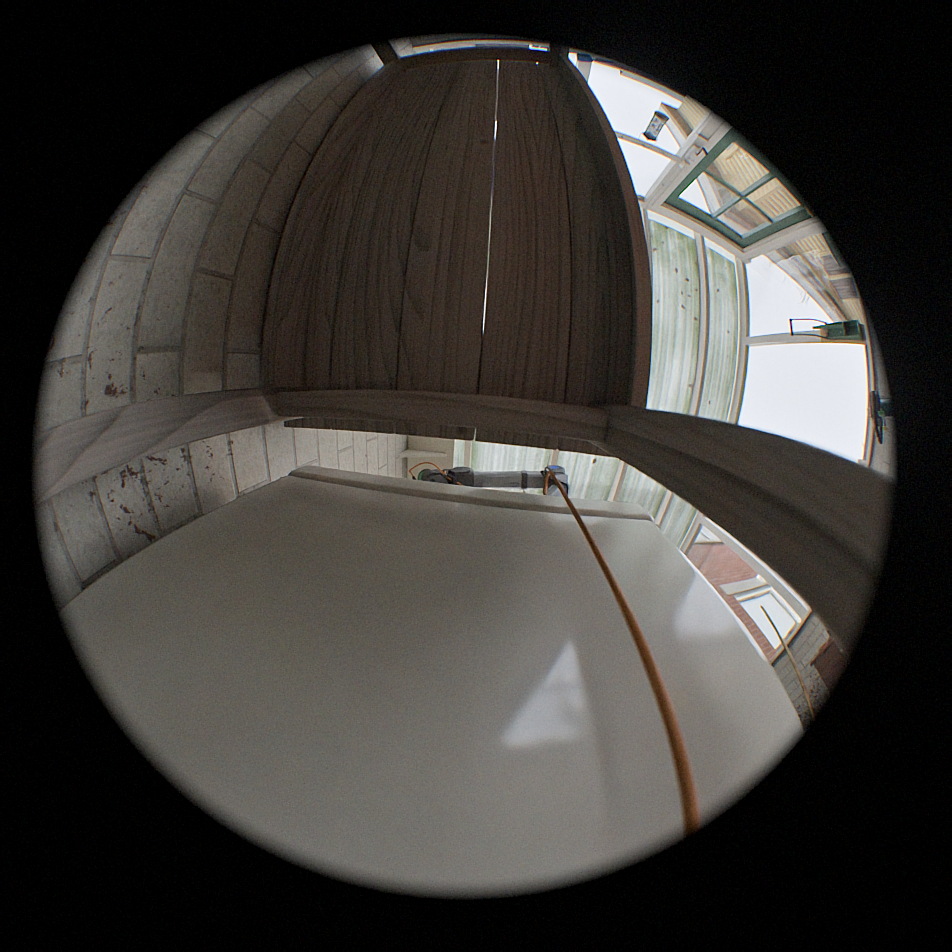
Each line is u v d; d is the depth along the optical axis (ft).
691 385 4.690
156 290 0.285
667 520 6.169
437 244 0.854
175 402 0.429
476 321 0.942
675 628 0.331
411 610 0.418
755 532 0.178
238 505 0.670
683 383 4.733
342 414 0.883
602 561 0.423
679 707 0.171
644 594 0.446
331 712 0.200
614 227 0.631
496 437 1.065
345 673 0.267
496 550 0.632
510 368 0.978
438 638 0.362
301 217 0.675
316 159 0.508
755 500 0.187
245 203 0.444
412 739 0.188
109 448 0.198
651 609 0.398
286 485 0.893
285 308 0.854
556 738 0.187
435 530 0.709
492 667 0.311
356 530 0.661
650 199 2.523
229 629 0.259
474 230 0.813
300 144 0.412
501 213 0.767
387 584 0.477
